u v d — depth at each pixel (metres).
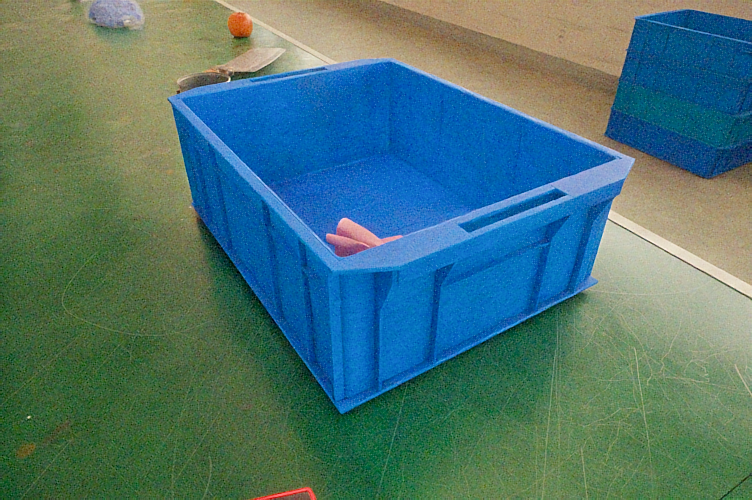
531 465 0.378
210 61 1.209
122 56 1.240
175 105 0.562
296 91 0.652
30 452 0.385
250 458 0.382
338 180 0.709
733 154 2.385
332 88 0.677
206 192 0.599
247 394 0.429
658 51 2.387
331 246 0.582
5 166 0.766
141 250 0.595
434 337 0.425
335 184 0.700
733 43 2.116
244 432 0.400
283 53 1.267
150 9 1.684
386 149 0.775
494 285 0.446
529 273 0.468
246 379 0.442
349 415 0.413
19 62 1.196
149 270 0.564
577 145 0.492
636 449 0.389
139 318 0.503
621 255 0.591
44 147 0.820
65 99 0.998
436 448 0.389
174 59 1.221
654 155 2.545
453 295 0.420
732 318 0.506
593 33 3.274
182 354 0.465
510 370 0.452
